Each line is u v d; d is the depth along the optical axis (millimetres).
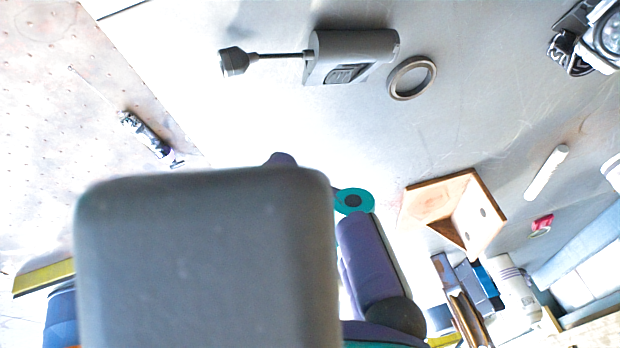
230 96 288
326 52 248
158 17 224
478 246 527
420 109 361
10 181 1523
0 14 1006
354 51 253
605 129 498
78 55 1154
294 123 332
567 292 1228
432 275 929
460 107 375
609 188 710
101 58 1181
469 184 501
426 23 277
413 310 92
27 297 2105
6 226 1756
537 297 1355
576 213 795
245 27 243
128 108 1368
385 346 81
